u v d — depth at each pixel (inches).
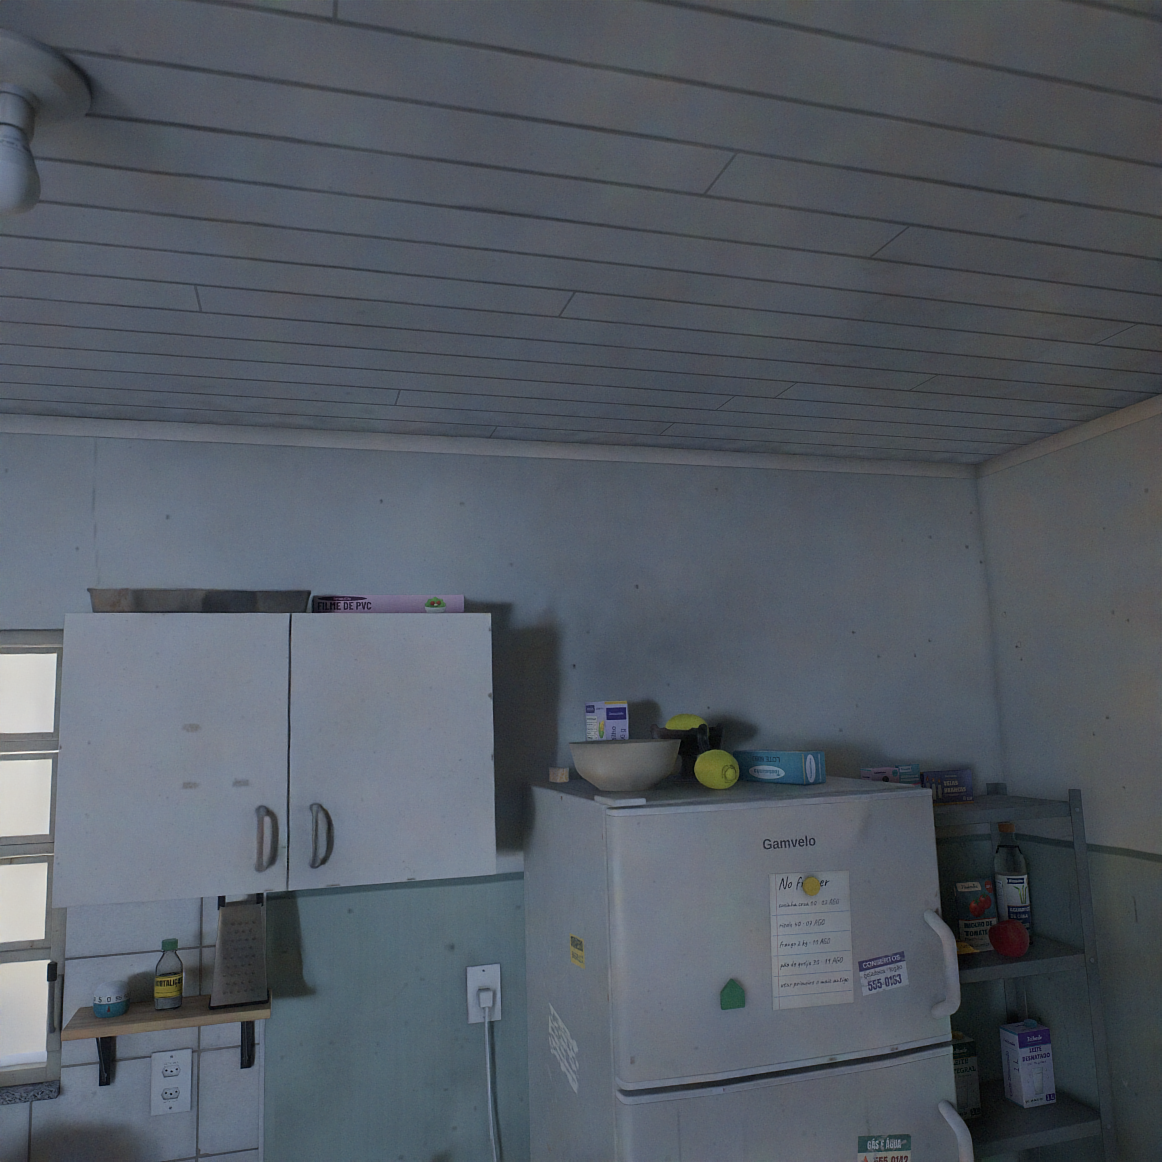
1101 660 86.53
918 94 39.77
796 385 75.75
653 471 91.95
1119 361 72.44
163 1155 71.85
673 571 91.00
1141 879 82.10
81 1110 70.77
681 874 58.61
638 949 57.41
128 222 47.94
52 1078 71.28
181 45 35.50
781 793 63.95
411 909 79.64
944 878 94.46
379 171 44.22
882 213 49.44
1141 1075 81.76
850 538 97.15
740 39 36.17
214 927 75.19
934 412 83.94
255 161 43.09
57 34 34.69
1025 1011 92.98
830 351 68.65
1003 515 98.82
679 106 40.13
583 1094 63.63
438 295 57.52
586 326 62.86
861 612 96.23
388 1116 76.75
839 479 97.82
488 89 38.64
